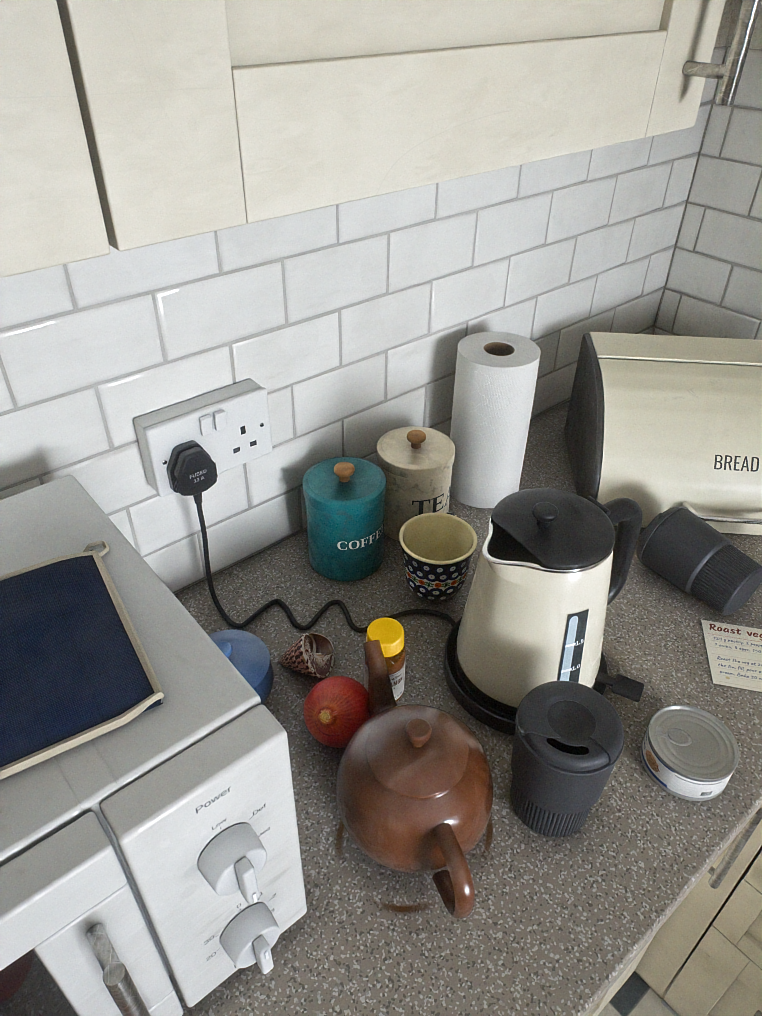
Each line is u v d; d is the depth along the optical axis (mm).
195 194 349
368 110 389
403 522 980
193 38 315
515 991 572
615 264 1206
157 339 733
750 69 1101
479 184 918
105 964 397
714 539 883
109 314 688
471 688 777
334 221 802
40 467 717
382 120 397
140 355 729
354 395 956
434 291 958
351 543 899
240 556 962
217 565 942
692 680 818
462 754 606
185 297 730
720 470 983
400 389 1008
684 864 653
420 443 956
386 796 588
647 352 1068
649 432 989
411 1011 561
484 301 1034
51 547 580
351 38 371
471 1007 563
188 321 745
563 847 664
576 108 492
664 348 1079
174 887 450
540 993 571
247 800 456
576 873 646
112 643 487
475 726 767
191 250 710
